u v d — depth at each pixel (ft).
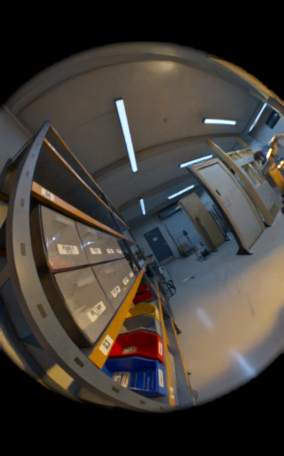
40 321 0.212
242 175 5.579
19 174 0.405
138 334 1.245
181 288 6.642
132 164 6.291
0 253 0.615
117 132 4.467
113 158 6.135
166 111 3.999
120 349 1.096
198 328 2.471
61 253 0.648
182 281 7.728
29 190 0.488
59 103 1.508
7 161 0.816
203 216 10.721
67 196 2.139
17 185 0.371
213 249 9.582
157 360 0.663
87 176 2.875
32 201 0.671
